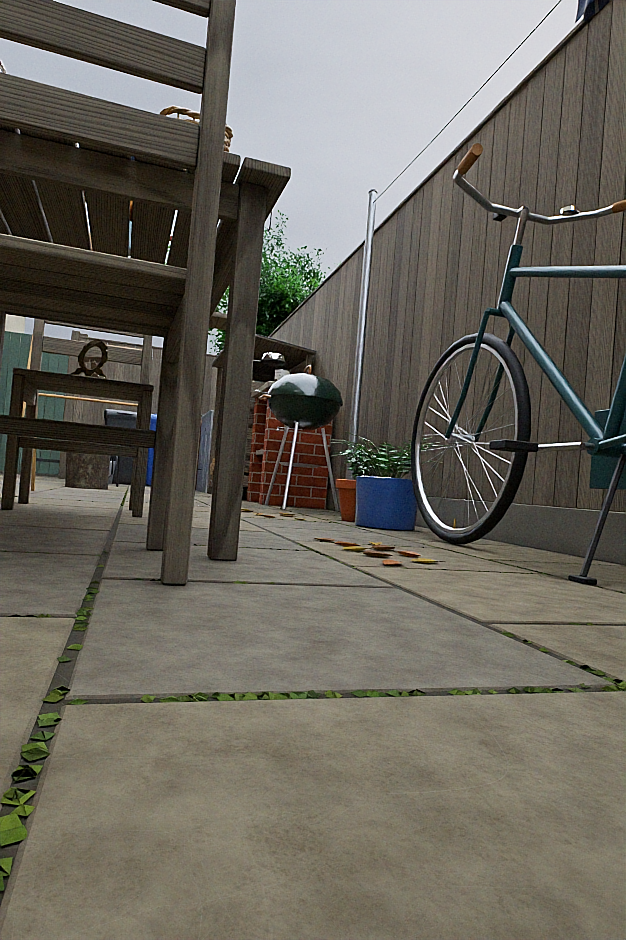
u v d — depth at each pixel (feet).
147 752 1.045
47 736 1.083
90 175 3.410
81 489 14.001
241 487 3.634
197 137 2.708
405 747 1.152
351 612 2.392
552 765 1.124
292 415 11.435
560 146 6.891
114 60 2.591
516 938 0.669
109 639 1.731
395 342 10.949
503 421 7.516
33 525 4.787
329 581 3.130
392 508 7.914
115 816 0.843
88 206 4.161
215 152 2.704
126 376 25.137
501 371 6.057
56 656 1.532
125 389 6.673
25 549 3.416
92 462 14.849
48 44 2.514
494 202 8.140
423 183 10.310
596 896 0.753
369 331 12.273
